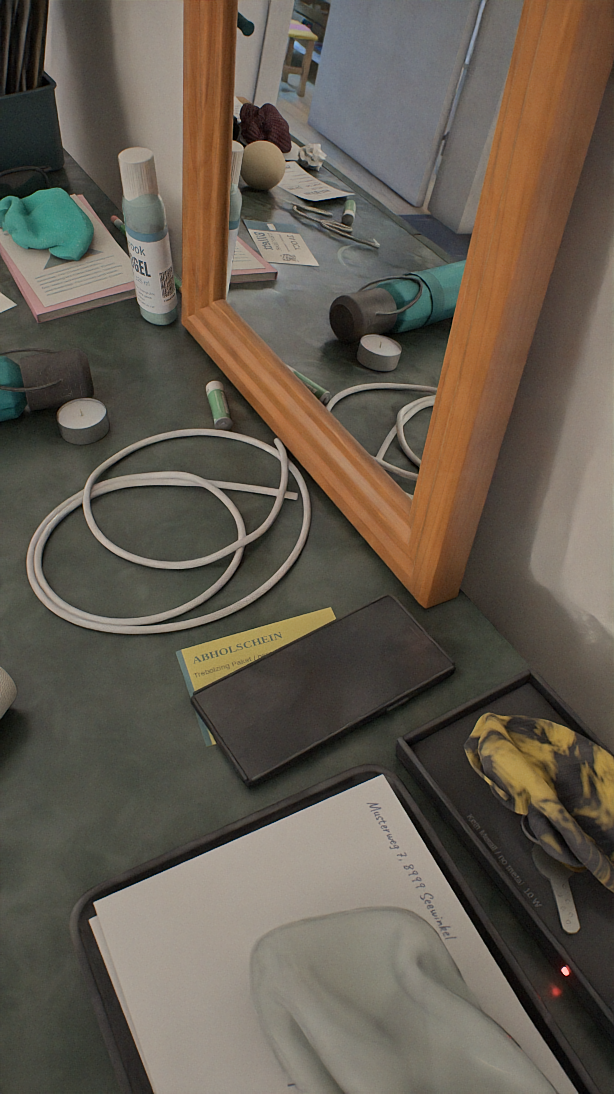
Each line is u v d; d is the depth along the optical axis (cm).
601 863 46.8
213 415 75.3
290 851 49.0
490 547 74.8
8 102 98.9
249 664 58.8
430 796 52.7
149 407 77.9
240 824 51.4
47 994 46.7
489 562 75.9
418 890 47.5
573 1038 45.0
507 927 48.6
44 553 66.9
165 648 61.1
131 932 46.3
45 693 58.9
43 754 55.9
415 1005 43.7
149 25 95.9
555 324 57.9
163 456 73.7
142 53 100.4
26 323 86.4
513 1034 42.9
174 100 97.5
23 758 55.8
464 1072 41.8
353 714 56.3
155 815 53.2
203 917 46.7
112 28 105.4
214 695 57.3
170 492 71.0
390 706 56.9
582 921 47.6
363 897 47.2
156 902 47.3
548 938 46.3
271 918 46.6
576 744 51.2
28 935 48.7
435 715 57.3
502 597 76.1
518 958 47.6
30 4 95.8
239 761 54.2
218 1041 42.8
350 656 59.2
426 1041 42.7
